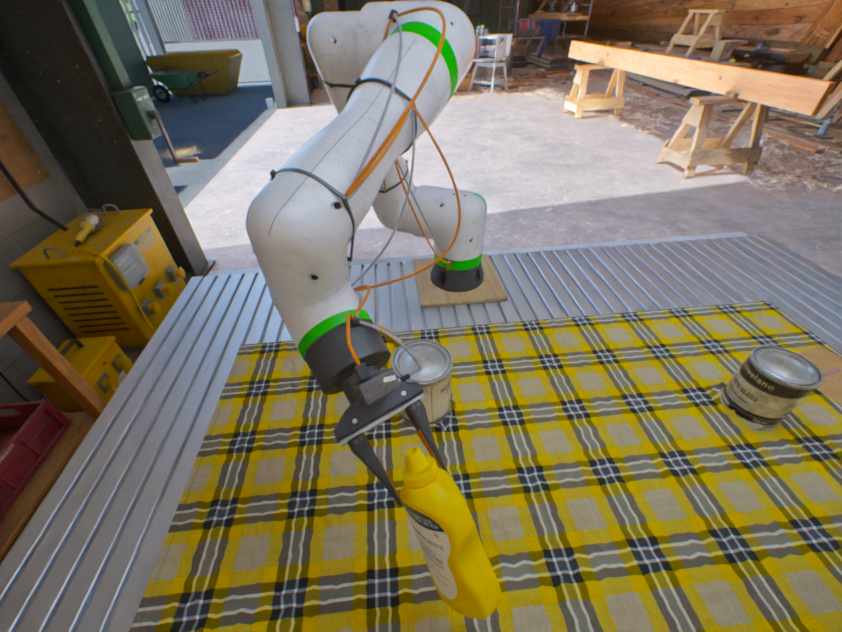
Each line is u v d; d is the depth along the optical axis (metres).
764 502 0.592
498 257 1.190
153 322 2.129
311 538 0.571
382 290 1.069
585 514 0.586
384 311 0.995
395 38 0.501
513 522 0.580
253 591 0.521
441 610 0.498
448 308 0.997
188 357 0.895
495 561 0.540
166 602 0.514
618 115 6.096
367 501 0.611
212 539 0.574
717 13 7.136
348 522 0.587
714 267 1.110
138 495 0.637
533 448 0.675
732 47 6.853
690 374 0.797
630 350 0.857
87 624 0.498
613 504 0.596
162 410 0.766
